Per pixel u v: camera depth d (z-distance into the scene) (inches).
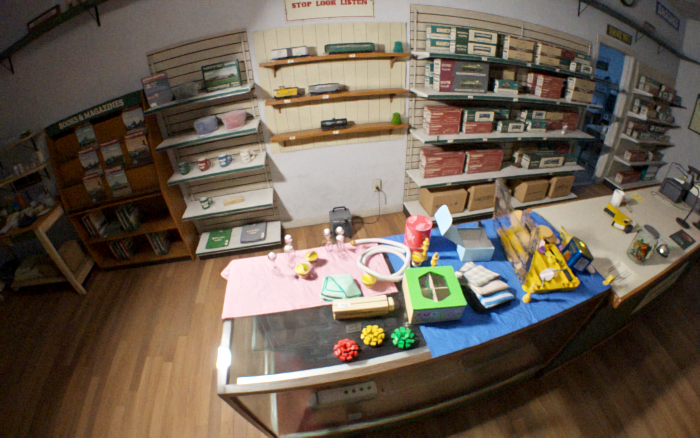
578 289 32.23
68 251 80.79
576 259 33.16
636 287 31.35
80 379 56.31
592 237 42.52
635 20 70.89
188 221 98.05
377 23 72.55
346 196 108.83
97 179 74.59
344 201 110.04
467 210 107.01
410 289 32.21
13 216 66.17
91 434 44.22
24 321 70.20
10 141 59.02
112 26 55.98
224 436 50.01
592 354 55.47
